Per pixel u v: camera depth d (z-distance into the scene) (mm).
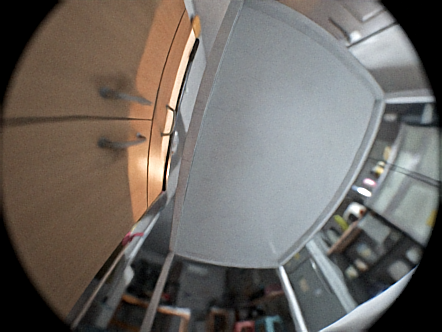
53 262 61
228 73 339
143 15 114
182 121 1427
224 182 474
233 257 684
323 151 424
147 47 168
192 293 2494
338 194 481
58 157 83
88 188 141
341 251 800
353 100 337
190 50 345
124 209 261
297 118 383
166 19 166
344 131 388
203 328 1612
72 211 109
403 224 254
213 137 413
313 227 567
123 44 118
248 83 349
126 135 217
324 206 534
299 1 308
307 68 316
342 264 662
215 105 376
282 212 535
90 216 147
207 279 3062
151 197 437
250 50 308
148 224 1126
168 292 2213
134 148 259
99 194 169
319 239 1012
